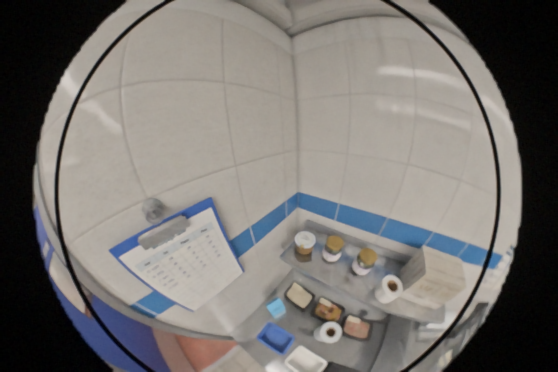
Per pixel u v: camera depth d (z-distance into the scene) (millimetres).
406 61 113
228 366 448
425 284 143
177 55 98
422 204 237
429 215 224
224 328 375
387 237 353
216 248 260
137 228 133
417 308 142
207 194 240
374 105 243
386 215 336
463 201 123
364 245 422
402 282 232
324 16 135
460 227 133
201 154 209
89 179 56
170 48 81
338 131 349
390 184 299
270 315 545
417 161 219
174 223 168
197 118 180
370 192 354
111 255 86
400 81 160
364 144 312
